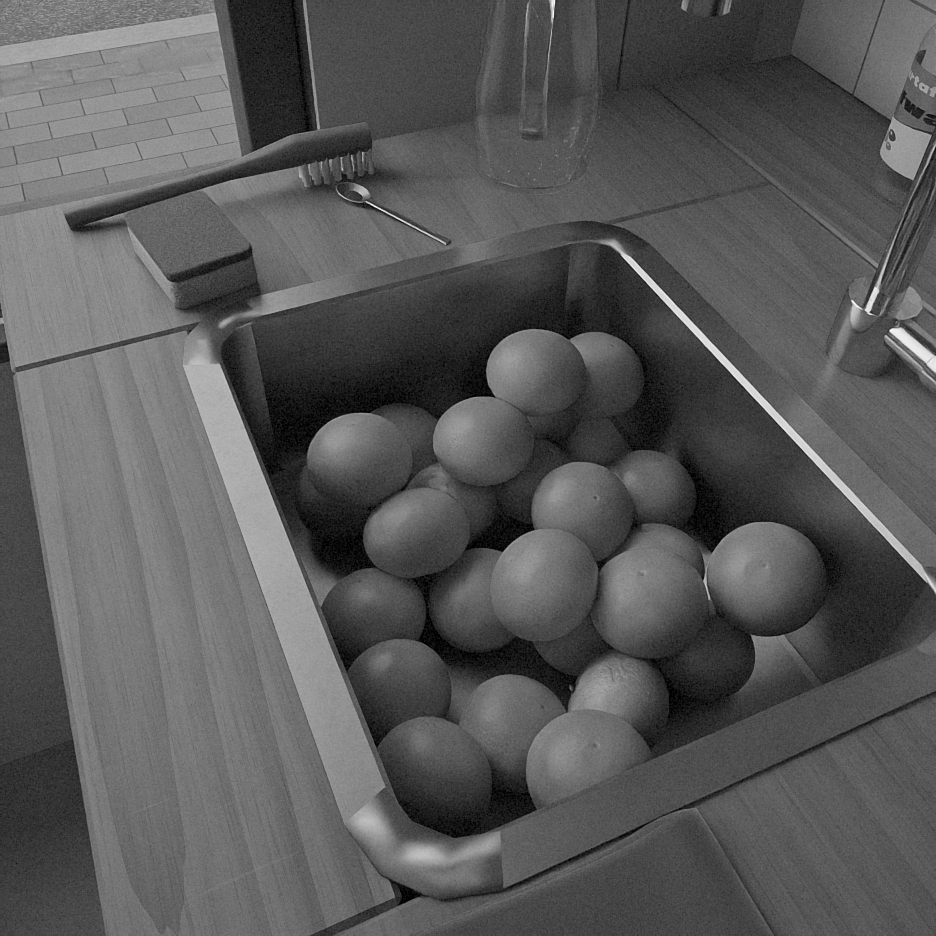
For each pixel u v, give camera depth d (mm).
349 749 444
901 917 397
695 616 565
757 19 1005
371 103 890
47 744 1386
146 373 623
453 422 657
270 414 728
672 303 679
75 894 1254
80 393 610
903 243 569
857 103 894
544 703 570
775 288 695
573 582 564
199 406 600
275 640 486
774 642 667
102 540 528
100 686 467
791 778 438
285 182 786
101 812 424
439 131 848
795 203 780
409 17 847
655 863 401
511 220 752
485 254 716
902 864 412
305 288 685
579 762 503
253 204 763
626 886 397
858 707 461
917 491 561
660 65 995
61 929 1225
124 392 611
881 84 868
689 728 621
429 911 397
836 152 831
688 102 891
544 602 561
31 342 643
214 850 413
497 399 674
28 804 1336
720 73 933
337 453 622
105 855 411
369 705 564
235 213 754
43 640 1225
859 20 869
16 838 1303
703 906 387
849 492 558
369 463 620
